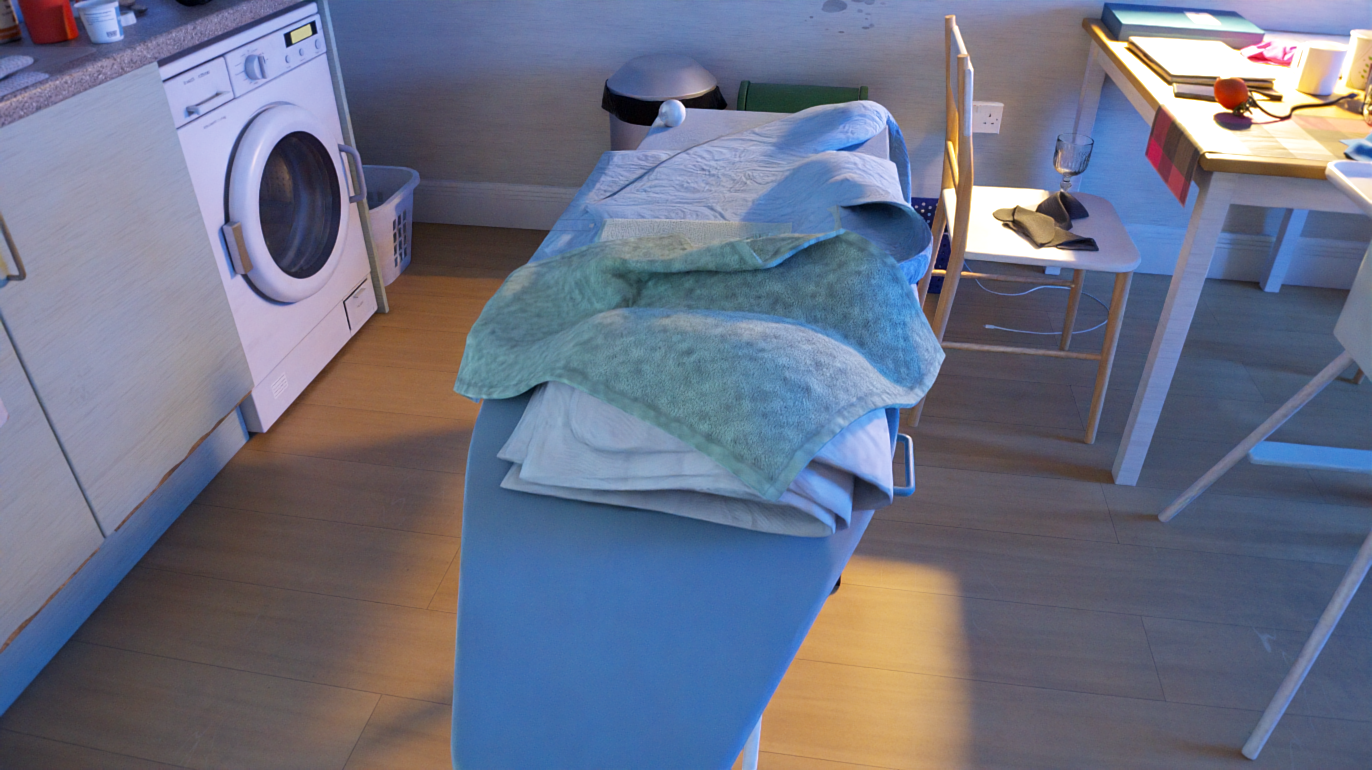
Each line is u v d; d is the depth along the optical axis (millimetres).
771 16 2564
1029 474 1972
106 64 1459
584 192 1102
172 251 1692
